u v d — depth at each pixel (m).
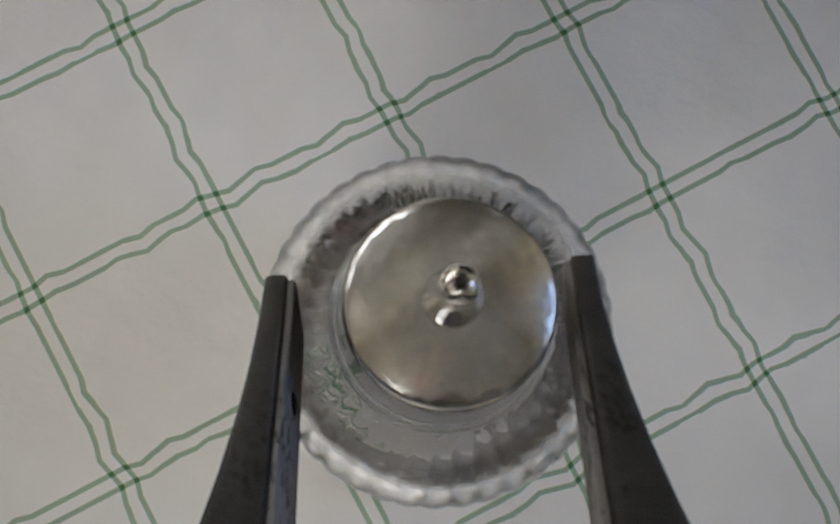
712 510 0.376
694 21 0.392
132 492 0.373
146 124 0.385
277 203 0.383
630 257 0.383
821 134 0.389
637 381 0.380
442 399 0.228
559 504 0.375
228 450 0.219
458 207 0.232
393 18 0.389
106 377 0.377
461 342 0.228
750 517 0.376
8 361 0.377
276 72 0.387
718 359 0.381
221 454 0.375
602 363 0.228
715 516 0.376
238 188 0.383
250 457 0.217
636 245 0.384
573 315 0.239
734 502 0.377
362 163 0.385
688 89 0.389
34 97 0.385
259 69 0.387
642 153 0.387
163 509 0.373
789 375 0.381
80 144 0.384
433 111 0.387
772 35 0.392
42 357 0.377
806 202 0.386
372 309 0.229
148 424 0.375
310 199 0.383
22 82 0.386
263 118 0.385
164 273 0.380
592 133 0.387
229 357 0.378
